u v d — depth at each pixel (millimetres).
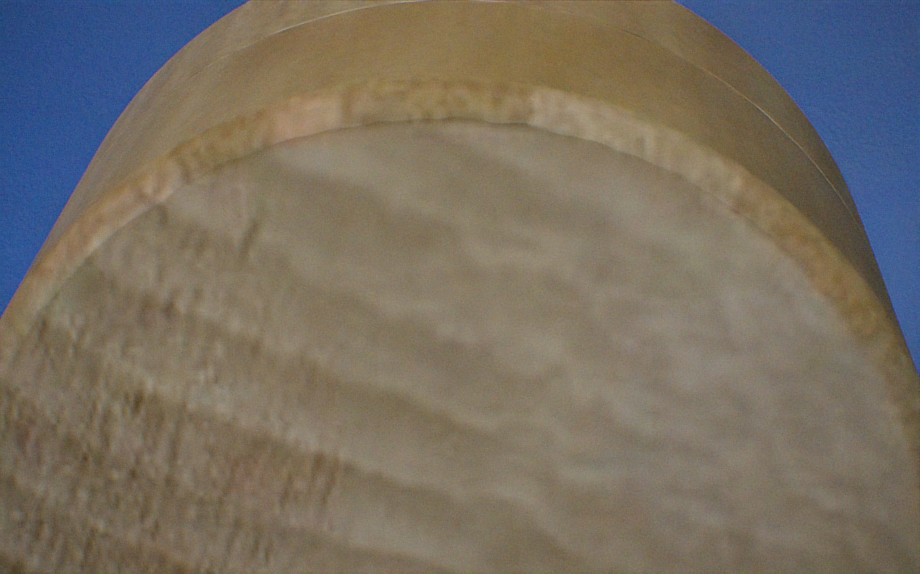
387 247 114
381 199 114
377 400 117
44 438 118
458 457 118
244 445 118
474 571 120
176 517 120
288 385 117
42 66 282
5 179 277
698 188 113
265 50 125
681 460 118
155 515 120
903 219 264
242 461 119
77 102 280
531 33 122
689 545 119
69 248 116
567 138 112
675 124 114
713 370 116
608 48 123
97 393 118
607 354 116
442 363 116
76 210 120
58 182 276
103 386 117
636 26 130
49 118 279
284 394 117
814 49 273
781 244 114
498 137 112
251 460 118
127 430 118
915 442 117
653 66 123
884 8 274
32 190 276
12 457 119
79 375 117
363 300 115
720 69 131
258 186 114
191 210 114
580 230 114
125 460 119
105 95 280
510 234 114
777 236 114
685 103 119
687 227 114
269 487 119
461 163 113
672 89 120
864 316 115
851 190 266
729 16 275
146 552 120
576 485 118
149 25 282
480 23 123
